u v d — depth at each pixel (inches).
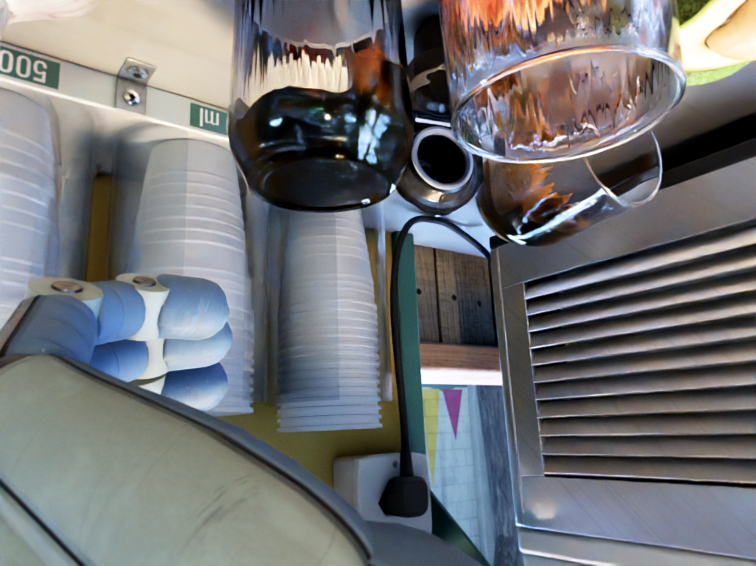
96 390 2.76
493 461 212.64
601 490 19.26
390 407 23.51
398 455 21.14
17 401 2.72
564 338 20.99
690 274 17.82
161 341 5.41
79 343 3.61
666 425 17.92
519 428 22.09
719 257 17.46
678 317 17.98
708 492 16.78
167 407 2.69
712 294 17.21
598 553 19.13
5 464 2.57
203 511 2.19
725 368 16.97
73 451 2.47
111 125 15.58
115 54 13.31
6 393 2.76
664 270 18.68
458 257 31.84
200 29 12.59
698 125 17.64
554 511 20.54
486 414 215.78
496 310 23.64
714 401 16.95
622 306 19.46
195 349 5.56
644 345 18.66
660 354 18.44
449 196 13.32
